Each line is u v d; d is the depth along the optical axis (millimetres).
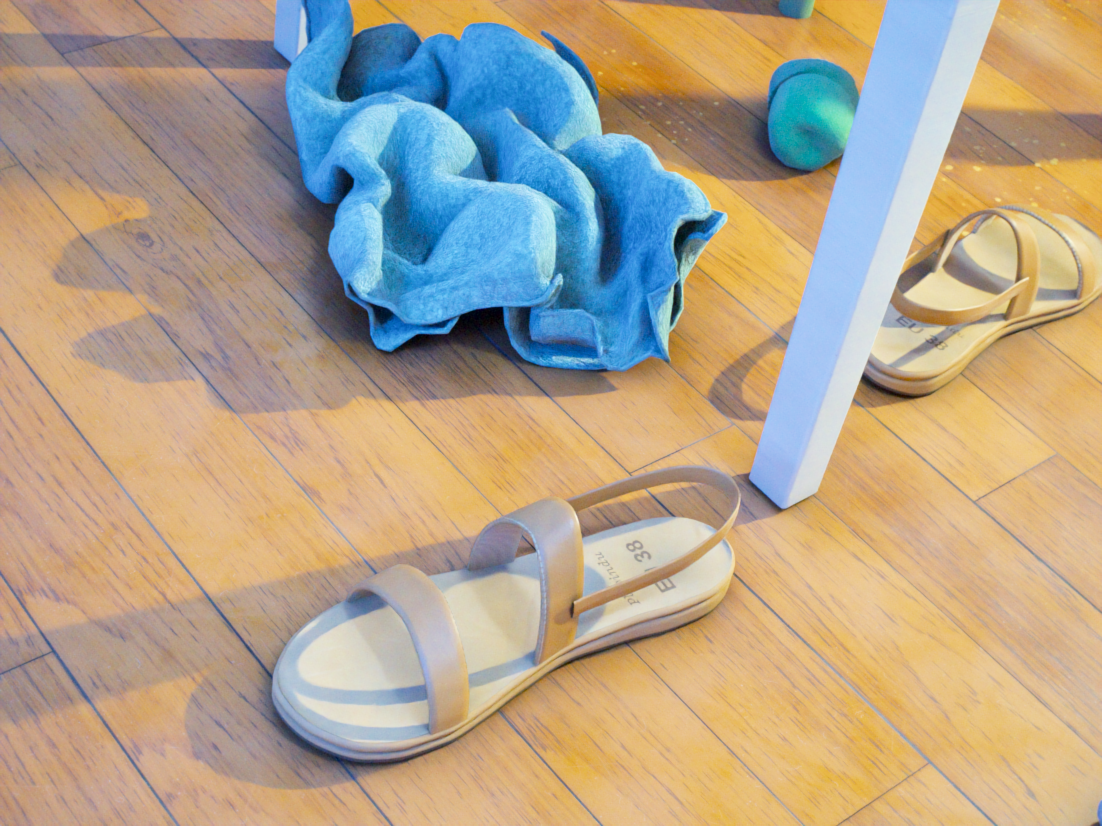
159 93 1209
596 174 1098
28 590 872
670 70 1336
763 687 903
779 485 991
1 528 899
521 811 824
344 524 940
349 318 1064
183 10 1294
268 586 900
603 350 1054
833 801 856
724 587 932
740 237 1190
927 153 844
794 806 850
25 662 839
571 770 846
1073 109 1399
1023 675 937
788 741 880
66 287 1045
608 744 861
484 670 866
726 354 1096
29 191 1107
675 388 1065
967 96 1384
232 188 1141
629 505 985
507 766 842
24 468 932
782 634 932
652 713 879
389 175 1086
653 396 1056
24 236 1073
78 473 936
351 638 866
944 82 811
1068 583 994
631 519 977
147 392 990
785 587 958
